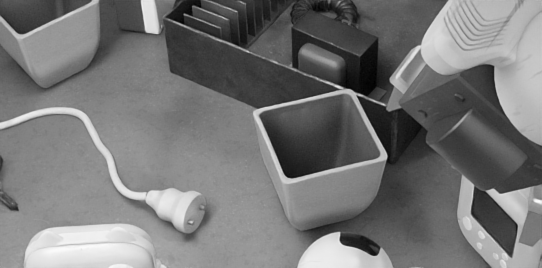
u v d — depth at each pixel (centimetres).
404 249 90.6
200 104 104.1
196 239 92.4
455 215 93.0
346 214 90.9
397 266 89.4
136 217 94.4
